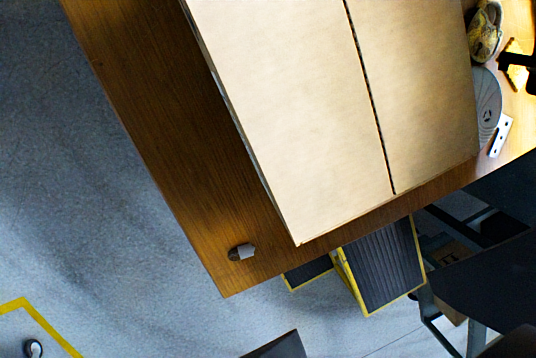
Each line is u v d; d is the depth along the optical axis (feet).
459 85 0.696
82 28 0.778
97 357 4.166
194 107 0.925
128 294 3.889
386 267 2.528
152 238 3.680
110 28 0.796
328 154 0.682
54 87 2.853
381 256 2.473
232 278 1.186
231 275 1.180
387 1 0.588
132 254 3.696
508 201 2.858
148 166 0.957
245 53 0.567
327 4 0.567
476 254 0.294
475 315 0.316
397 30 0.615
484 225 4.036
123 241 3.608
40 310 3.685
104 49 0.811
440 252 3.983
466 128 0.746
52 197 3.227
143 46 0.833
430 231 4.712
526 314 0.243
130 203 3.462
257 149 0.640
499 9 0.990
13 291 3.504
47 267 3.500
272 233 1.152
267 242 1.162
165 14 0.816
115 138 3.172
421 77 0.666
